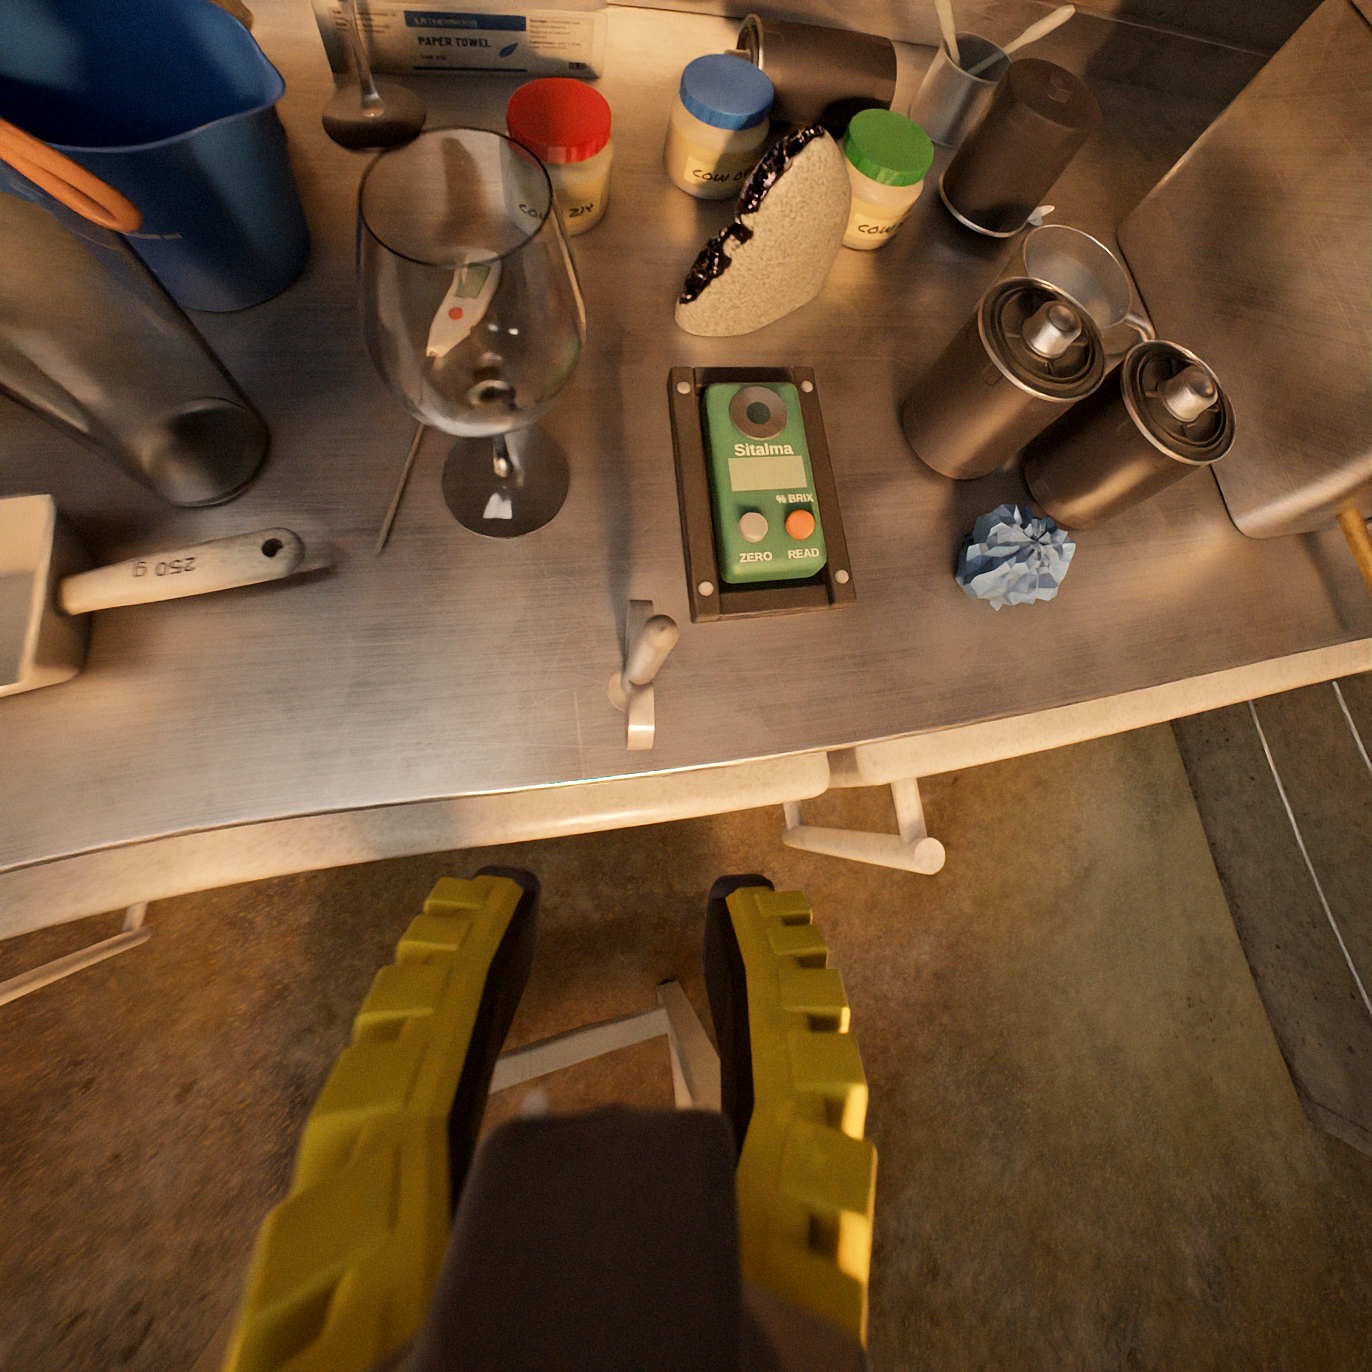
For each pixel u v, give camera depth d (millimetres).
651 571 407
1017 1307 961
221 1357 501
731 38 640
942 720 410
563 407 438
